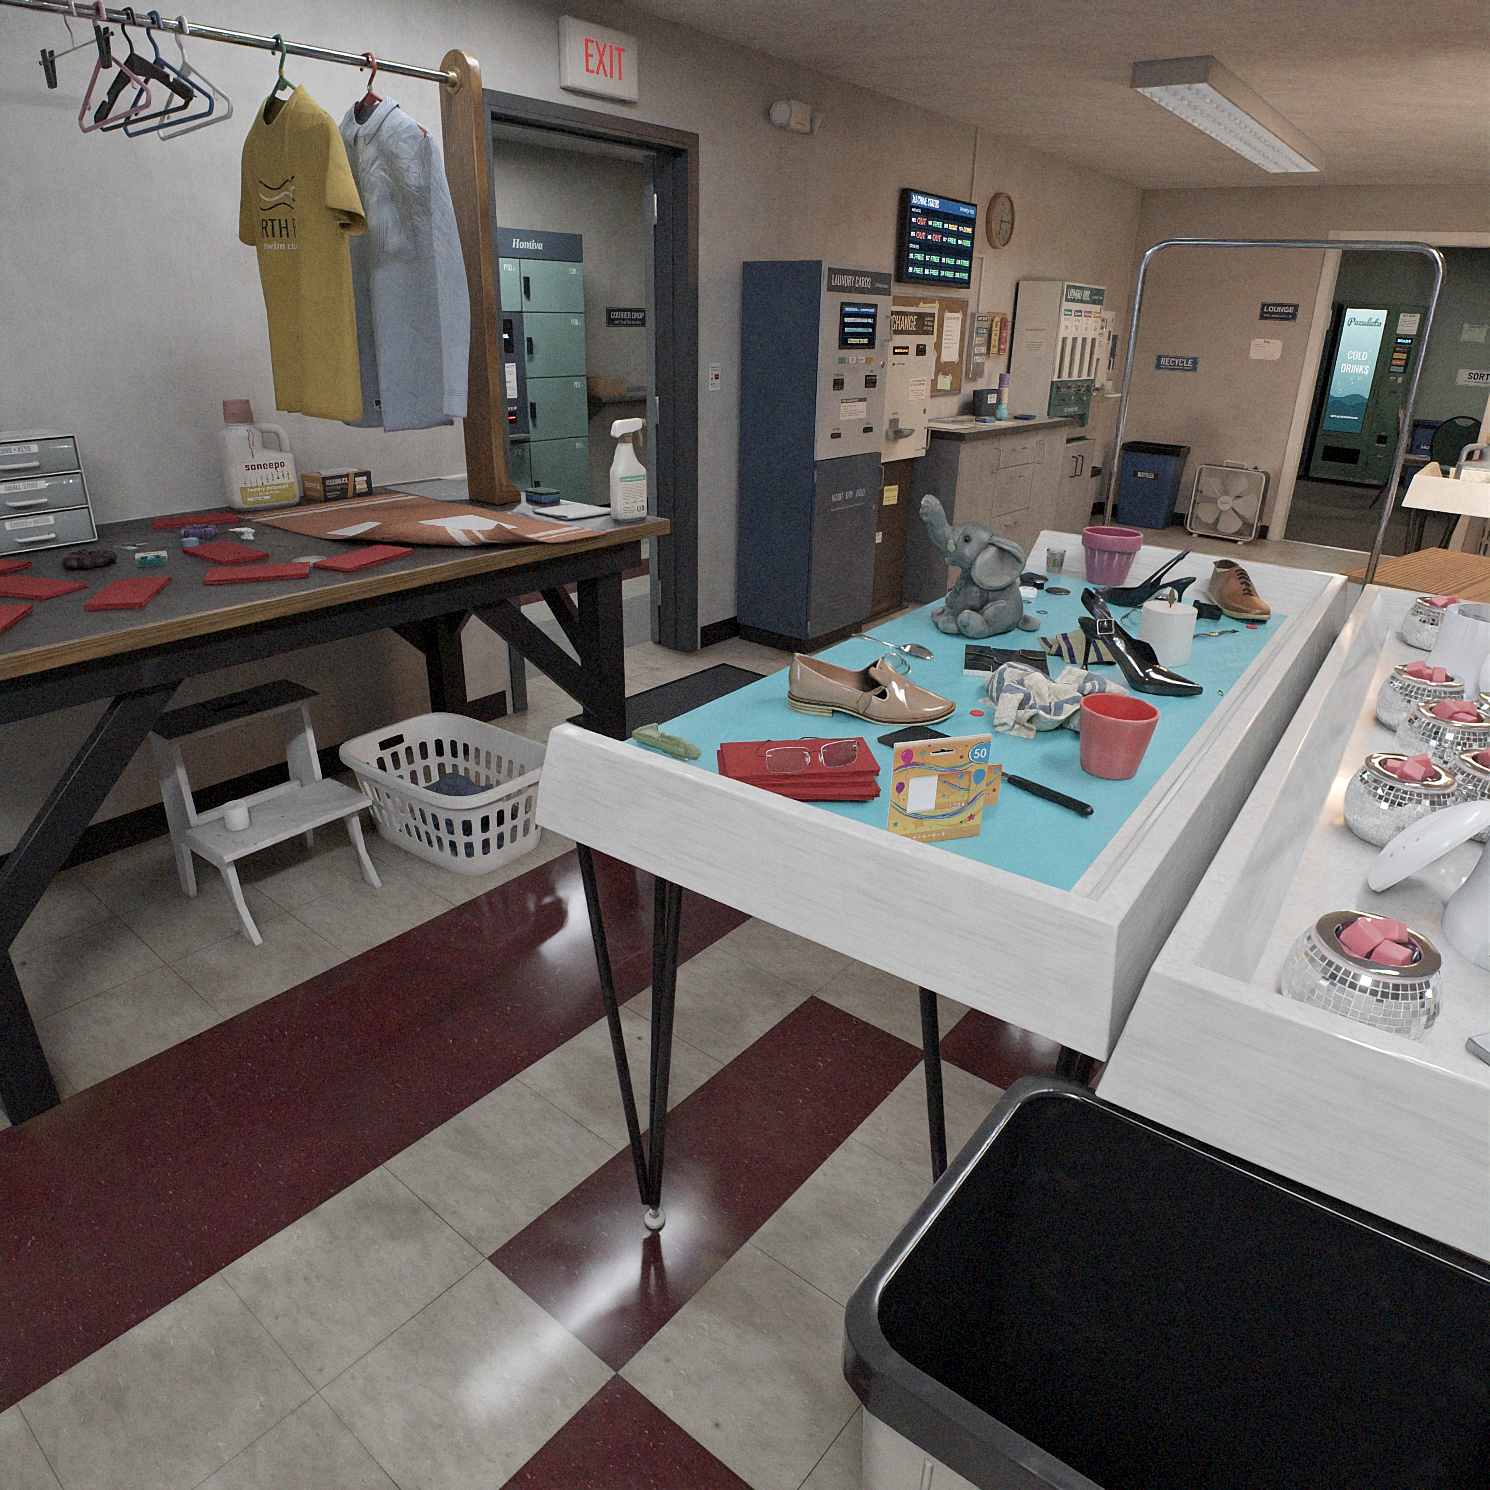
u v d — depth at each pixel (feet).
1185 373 24.345
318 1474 4.141
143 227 7.833
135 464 8.291
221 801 9.697
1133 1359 3.123
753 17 11.204
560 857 9.159
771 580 14.686
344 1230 5.334
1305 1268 2.682
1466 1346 2.455
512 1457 4.255
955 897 3.240
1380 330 31.794
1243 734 4.354
